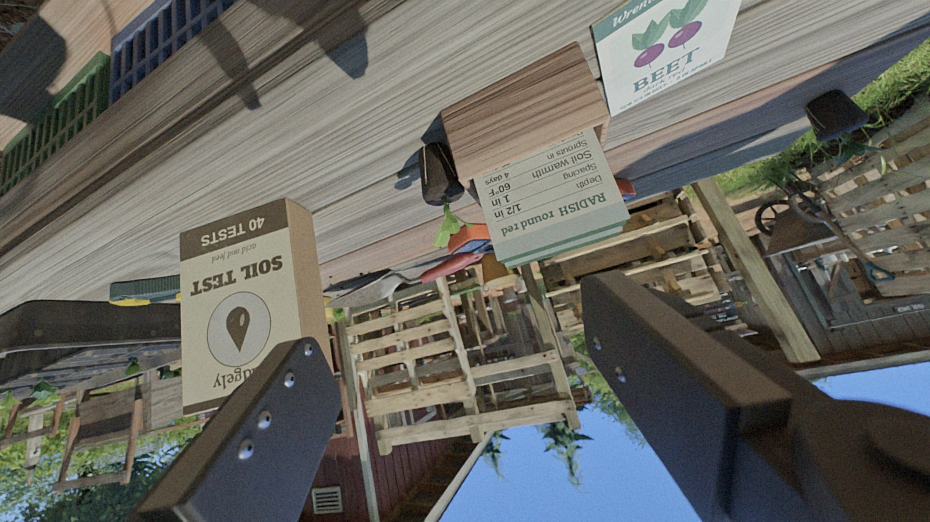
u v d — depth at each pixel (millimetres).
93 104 522
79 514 8239
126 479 2451
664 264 2012
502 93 212
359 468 4539
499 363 2638
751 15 213
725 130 372
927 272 2183
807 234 3323
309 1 195
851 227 2493
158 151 222
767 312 1734
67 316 379
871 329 6414
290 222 282
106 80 544
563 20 183
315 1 193
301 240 291
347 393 4805
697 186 2014
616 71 230
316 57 174
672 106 296
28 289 339
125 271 352
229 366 262
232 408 51
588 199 191
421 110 225
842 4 223
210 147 211
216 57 225
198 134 206
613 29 194
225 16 229
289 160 242
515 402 6456
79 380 636
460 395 2487
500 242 208
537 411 2473
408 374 2755
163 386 2815
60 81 581
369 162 268
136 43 501
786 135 431
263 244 281
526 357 2565
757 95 314
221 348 267
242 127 202
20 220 315
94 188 265
